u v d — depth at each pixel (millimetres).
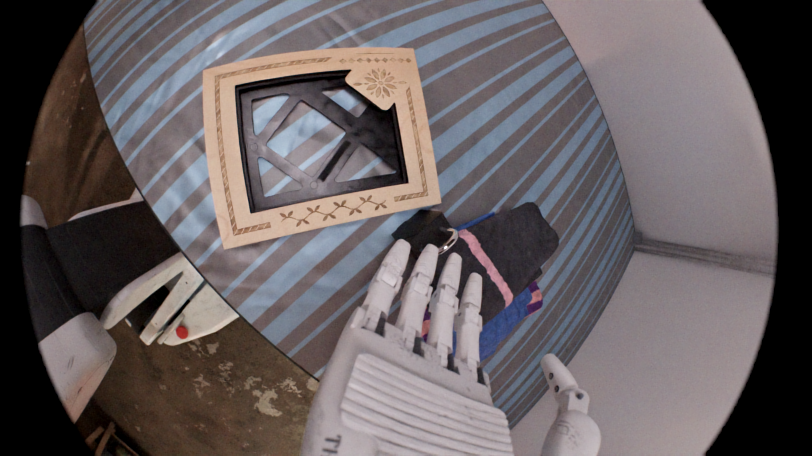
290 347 287
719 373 178
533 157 394
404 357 95
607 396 386
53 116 363
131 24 145
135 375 729
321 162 280
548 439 77
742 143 164
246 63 216
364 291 314
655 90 321
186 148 221
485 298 283
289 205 253
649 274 519
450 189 342
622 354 434
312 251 287
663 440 200
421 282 152
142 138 195
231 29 215
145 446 695
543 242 344
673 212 443
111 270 169
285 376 1034
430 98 318
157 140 205
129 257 206
